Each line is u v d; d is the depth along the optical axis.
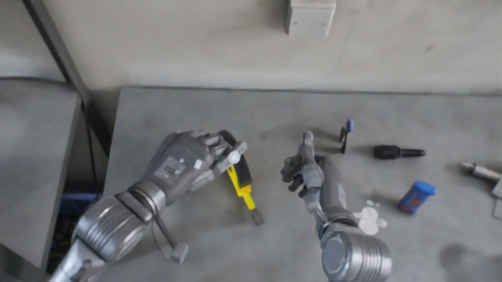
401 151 1.060
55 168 1.031
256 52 1.056
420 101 1.148
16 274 0.832
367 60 1.076
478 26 0.977
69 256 0.716
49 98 1.109
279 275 0.959
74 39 1.034
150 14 0.959
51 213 0.987
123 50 1.062
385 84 1.158
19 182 1.016
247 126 1.109
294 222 1.008
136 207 0.744
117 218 0.704
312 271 0.964
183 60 1.087
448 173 1.066
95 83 1.178
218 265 0.965
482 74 1.118
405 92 1.187
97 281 0.948
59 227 1.636
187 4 0.932
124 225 0.701
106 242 0.695
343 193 0.831
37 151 1.048
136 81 1.166
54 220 1.000
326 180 0.814
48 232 0.971
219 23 0.976
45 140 1.061
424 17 0.955
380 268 0.694
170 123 1.108
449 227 1.011
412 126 1.117
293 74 1.127
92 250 0.715
